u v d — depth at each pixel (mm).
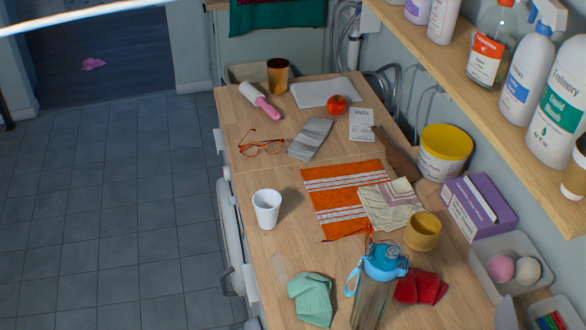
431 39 1060
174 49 2941
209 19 2530
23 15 3903
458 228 1142
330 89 1597
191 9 2783
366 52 1924
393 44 1657
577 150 625
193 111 3029
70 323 1862
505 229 1102
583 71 609
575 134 669
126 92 3200
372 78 1909
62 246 2175
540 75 733
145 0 183
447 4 973
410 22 1136
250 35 2343
